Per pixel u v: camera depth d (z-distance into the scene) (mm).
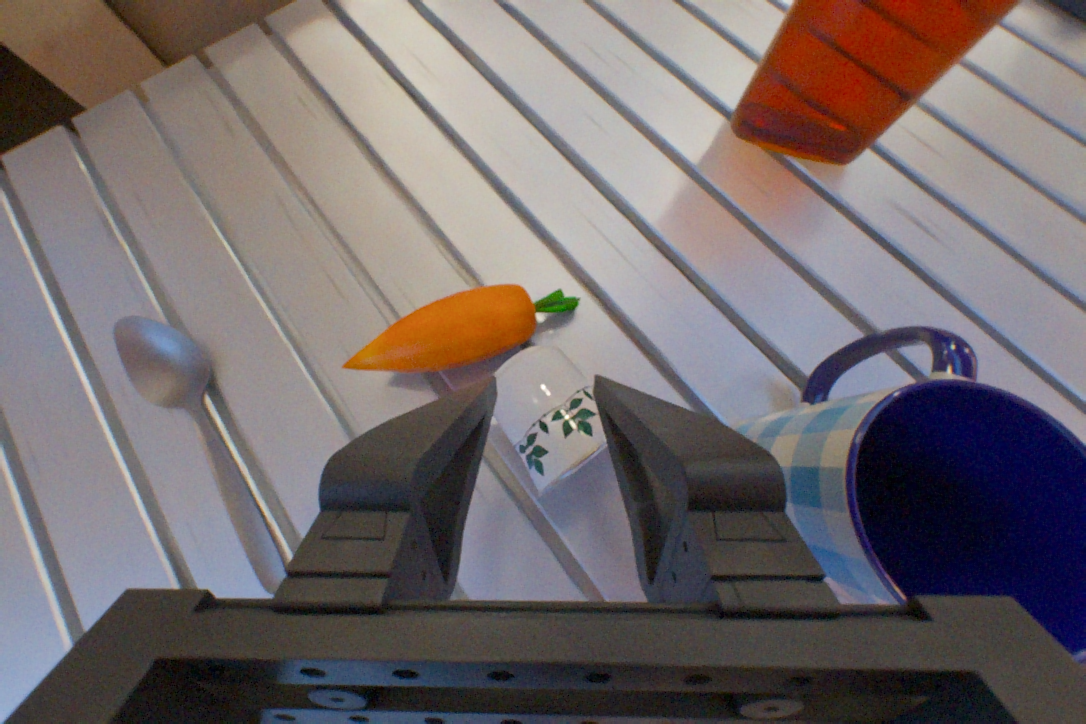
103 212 259
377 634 55
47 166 271
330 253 245
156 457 212
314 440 212
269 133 274
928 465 154
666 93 274
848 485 109
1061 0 282
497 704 66
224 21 439
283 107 280
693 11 300
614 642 53
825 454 121
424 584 80
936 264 231
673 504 103
